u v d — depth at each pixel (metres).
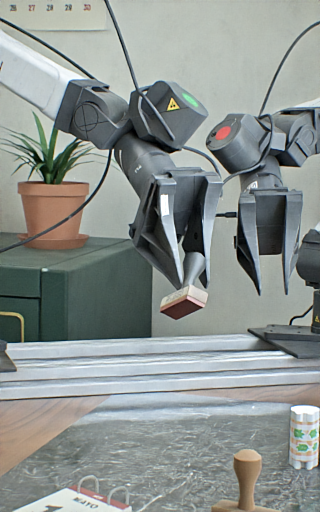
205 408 1.420
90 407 1.418
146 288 2.303
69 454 1.218
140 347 1.618
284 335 1.631
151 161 1.295
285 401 1.466
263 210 1.432
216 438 1.289
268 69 2.236
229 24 2.247
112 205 2.364
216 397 1.476
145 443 1.264
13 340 1.902
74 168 2.377
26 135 2.210
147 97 1.312
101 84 1.374
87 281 1.956
